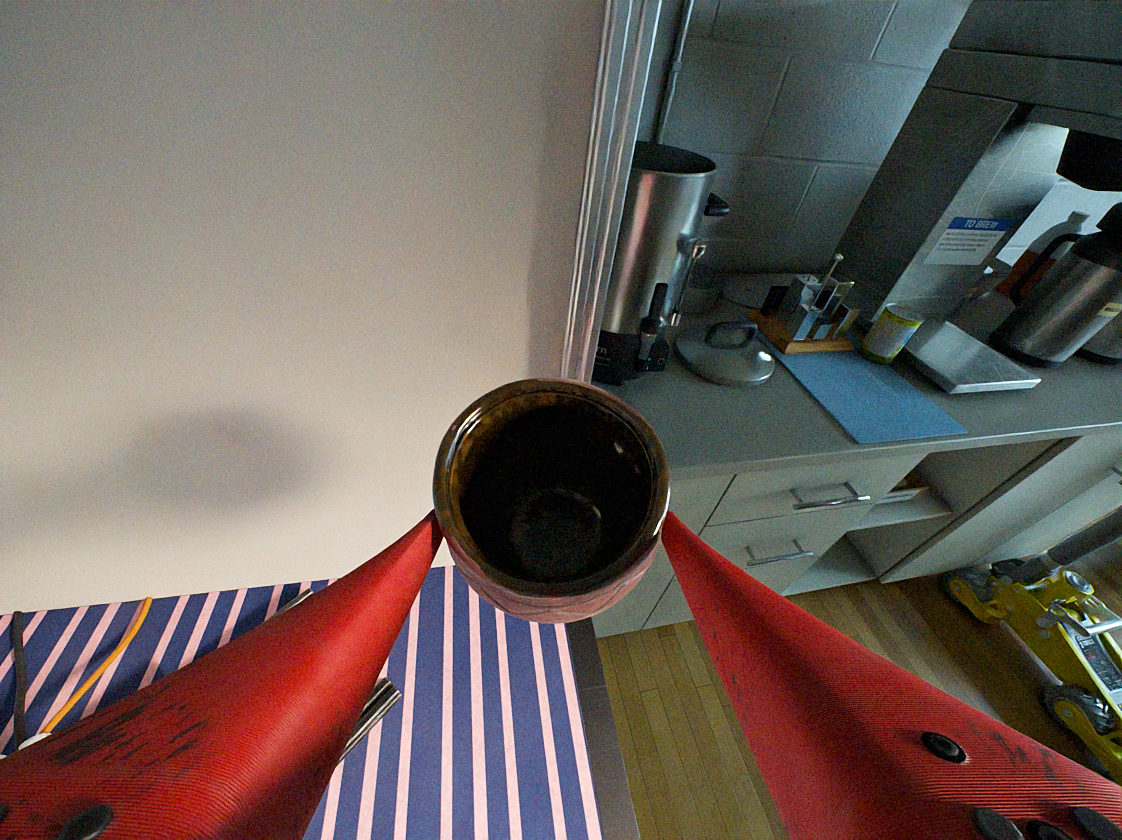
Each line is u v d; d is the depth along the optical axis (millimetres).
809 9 864
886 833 50
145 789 51
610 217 229
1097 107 636
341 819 335
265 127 192
